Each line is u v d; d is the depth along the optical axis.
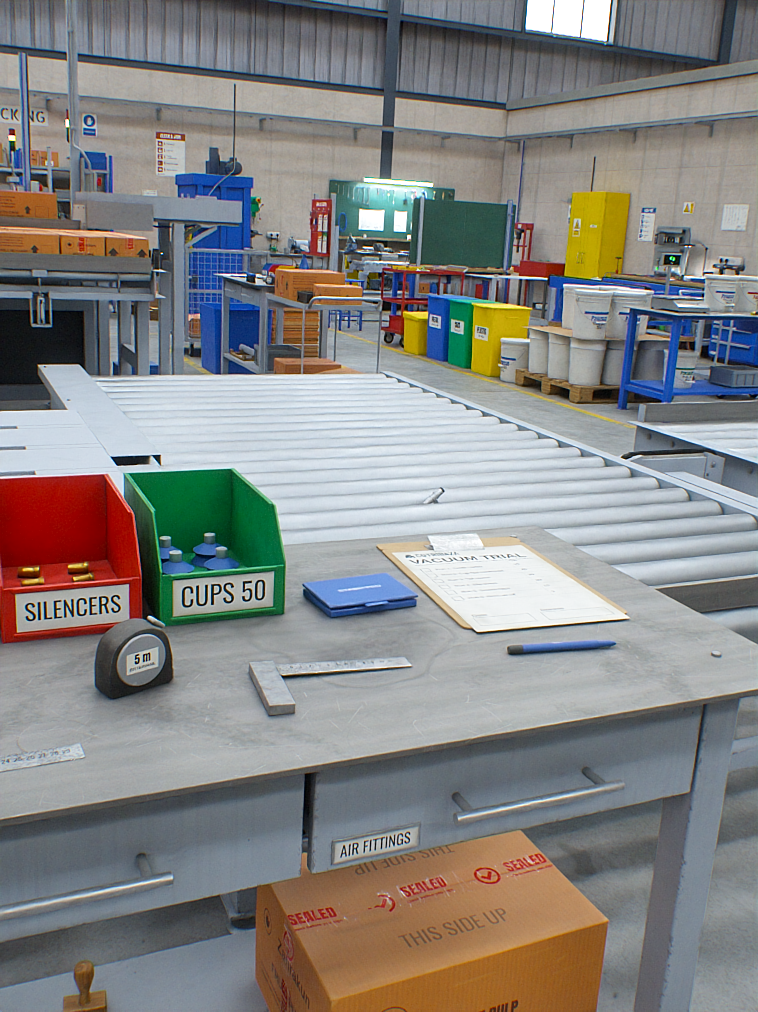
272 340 9.809
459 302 9.709
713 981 1.859
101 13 13.822
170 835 0.915
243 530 1.356
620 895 2.087
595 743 1.096
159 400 3.979
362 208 15.780
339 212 15.648
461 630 1.200
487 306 9.262
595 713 1.011
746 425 4.172
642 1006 1.296
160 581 1.145
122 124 14.117
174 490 1.364
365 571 1.384
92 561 1.341
